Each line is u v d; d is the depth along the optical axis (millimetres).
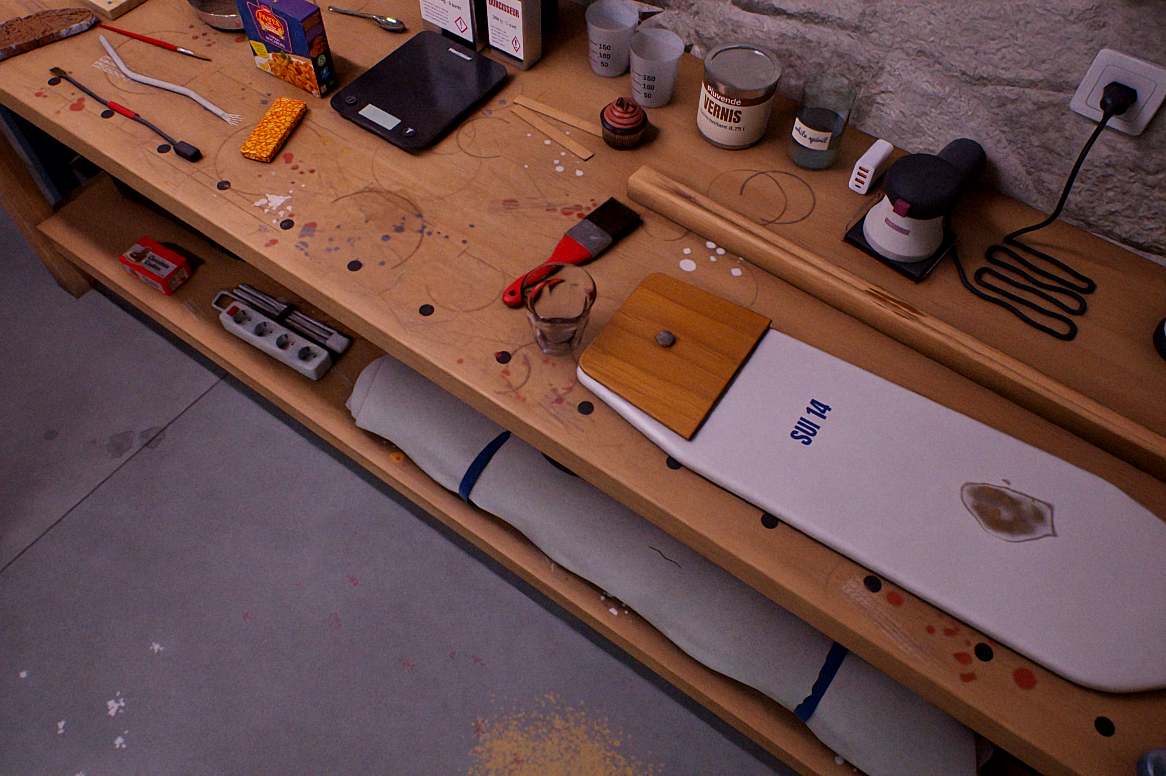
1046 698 869
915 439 1000
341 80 1350
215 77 1348
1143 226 1163
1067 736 850
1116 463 1014
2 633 1789
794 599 934
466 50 1367
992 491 965
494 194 1226
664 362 1041
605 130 1261
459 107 1295
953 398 1058
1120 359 1094
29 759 1661
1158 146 1084
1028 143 1179
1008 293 1139
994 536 937
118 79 1341
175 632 1797
